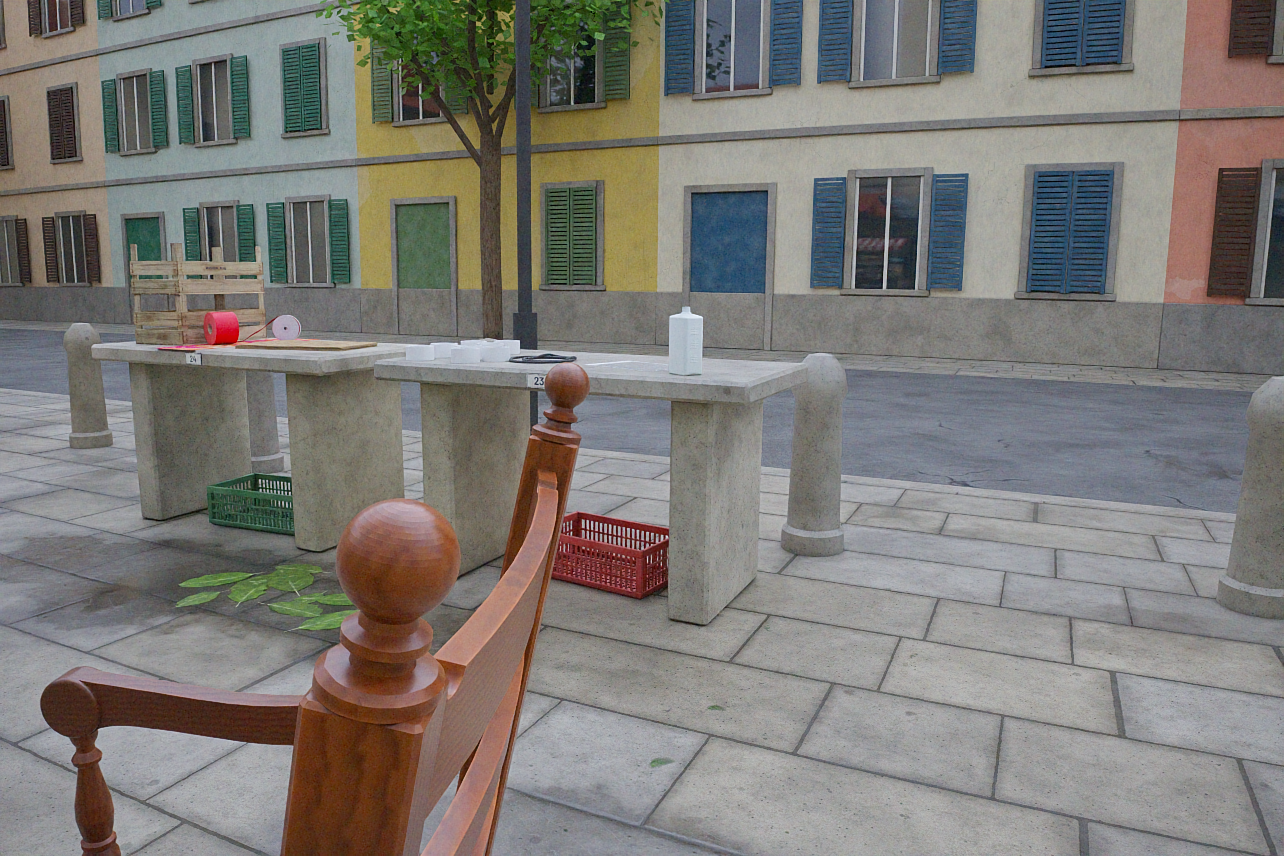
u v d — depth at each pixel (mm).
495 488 3369
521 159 4801
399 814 298
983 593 3083
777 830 1733
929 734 2109
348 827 300
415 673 304
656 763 1979
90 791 854
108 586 3049
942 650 2600
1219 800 1811
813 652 2586
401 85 14062
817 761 1990
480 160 14144
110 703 836
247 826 1715
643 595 2996
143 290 3760
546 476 764
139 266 3748
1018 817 1769
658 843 1691
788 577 3246
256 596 2978
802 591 3100
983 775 1927
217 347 3620
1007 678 2411
